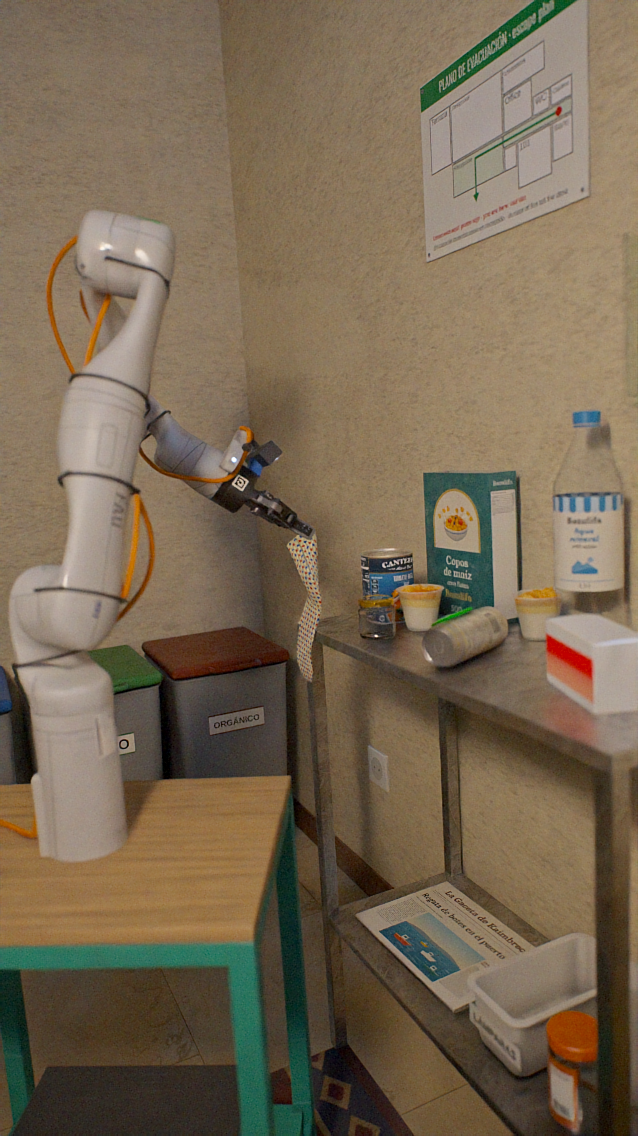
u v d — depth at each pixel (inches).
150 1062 58.69
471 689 38.12
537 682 38.56
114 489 35.58
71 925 31.19
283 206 77.32
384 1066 56.97
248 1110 31.59
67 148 80.95
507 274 49.79
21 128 78.98
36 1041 61.52
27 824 40.09
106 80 81.82
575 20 42.35
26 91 78.81
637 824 45.53
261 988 31.47
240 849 36.28
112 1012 64.21
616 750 29.94
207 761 77.65
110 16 81.32
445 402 57.30
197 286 88.08
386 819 73.36
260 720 79.32
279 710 80.07
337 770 81.84
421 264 57.91
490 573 49.56
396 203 59.85
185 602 91.42
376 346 64.91
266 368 85.86
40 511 83.64
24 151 79.31
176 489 89.55
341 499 73.75
